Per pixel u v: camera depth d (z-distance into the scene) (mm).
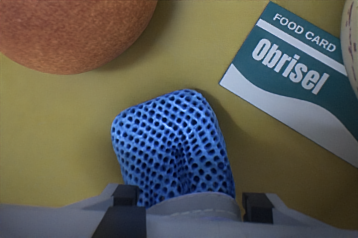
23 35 106
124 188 116
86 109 158
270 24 138
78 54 112
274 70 139
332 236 66
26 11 101
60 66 117
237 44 142
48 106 162
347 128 134
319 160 138
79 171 161
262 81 140
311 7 135
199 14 145
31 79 163
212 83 146
